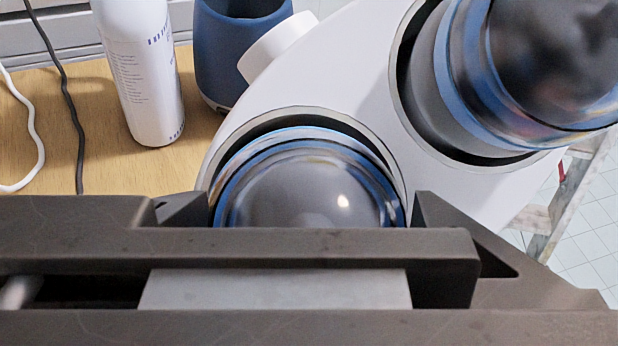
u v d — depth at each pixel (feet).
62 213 0.278
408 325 0.215
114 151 2.148
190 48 2.576
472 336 0.211
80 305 0.270
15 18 2.425
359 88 0.656
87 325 0.215
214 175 0.663
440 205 0.422
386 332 0.212
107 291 0.274
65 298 0.270
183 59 2.523
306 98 0.651
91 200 0.287
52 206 0.283
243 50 1.900
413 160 0.663
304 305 0.235
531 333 0.212
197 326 0.215
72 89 2.333
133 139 2.196
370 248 0.255
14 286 0.253
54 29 2.513
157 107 1.975
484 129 0.519
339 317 0.219
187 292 0.241
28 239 0.260
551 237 4.547
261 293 0.241
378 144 0.660
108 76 2.404
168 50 1.855
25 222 0.271
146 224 0.282
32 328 0.214
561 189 4.432
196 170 2.132
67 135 2.174
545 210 4.670
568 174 4.432
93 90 2.342
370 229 0.267
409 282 0.260
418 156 0.664
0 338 0.210
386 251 0.253
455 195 0.669
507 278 0.348
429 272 0.256
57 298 0.270
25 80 2.337
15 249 0.254
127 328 0.214
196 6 1.892
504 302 0.330
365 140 0.691
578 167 4.281
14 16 2.433
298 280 0.248
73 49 2.644
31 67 2.639
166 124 2.073
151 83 1.867
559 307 0.326
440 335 0.211
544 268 0.356
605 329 0.214
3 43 2.478
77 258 0.249
